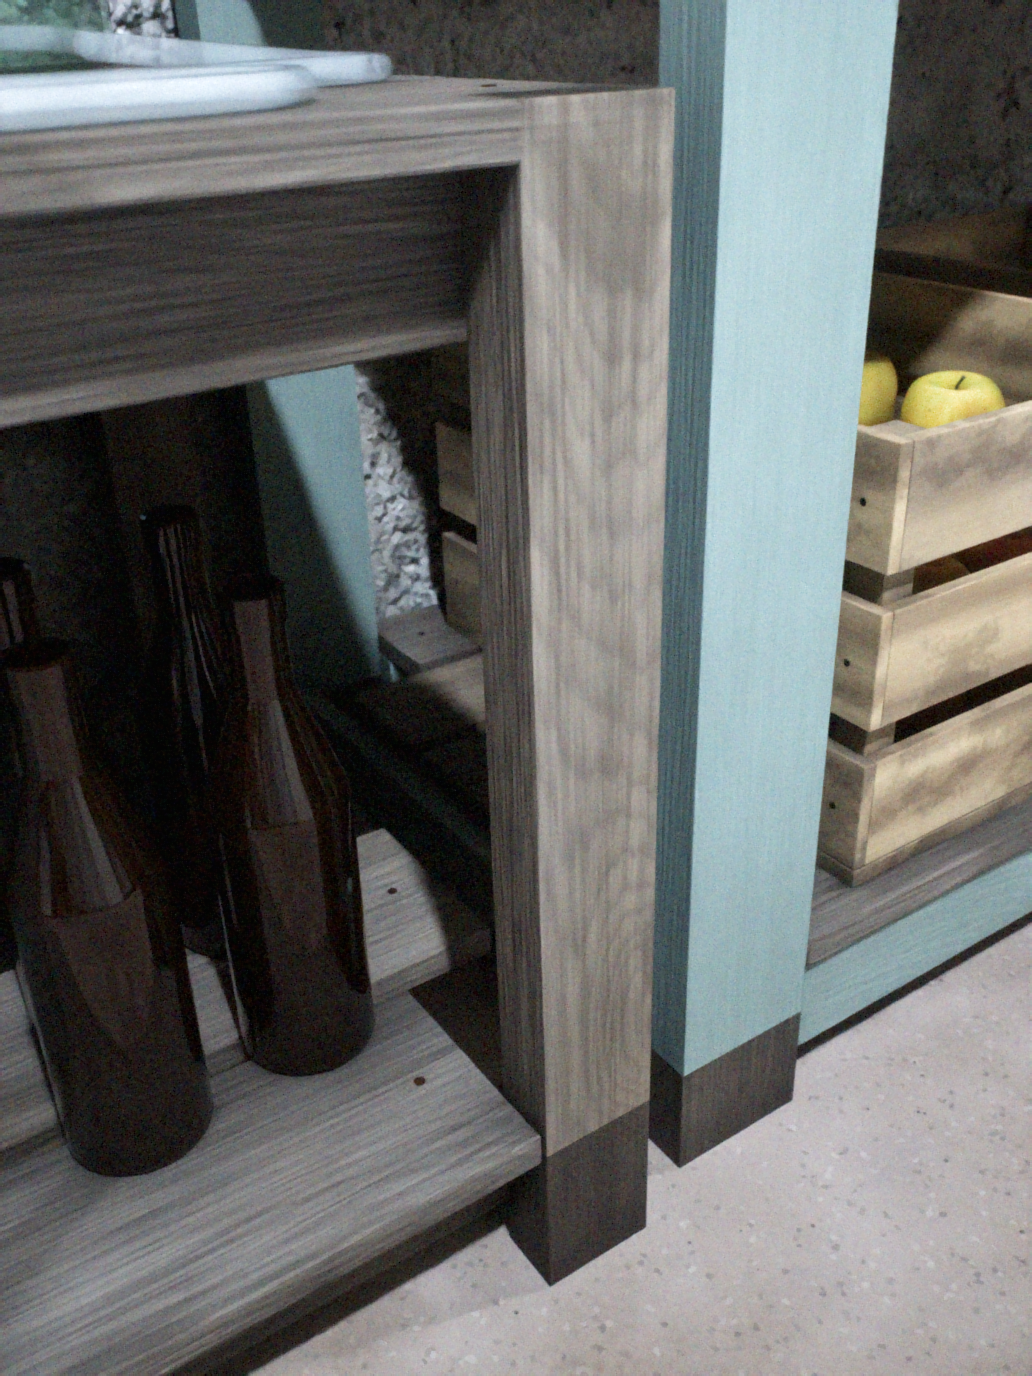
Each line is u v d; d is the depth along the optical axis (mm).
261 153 366
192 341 414
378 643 1092
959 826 804
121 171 347
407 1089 644
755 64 475
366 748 959
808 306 536
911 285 993
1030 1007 841
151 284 400
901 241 1222
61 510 968
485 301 453
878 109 517
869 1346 633
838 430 575
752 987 705
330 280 433
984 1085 782
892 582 687
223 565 1060
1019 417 680
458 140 398
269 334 428
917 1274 668
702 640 577
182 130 352
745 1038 720
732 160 486
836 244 532
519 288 434
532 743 517
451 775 886
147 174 351
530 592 485
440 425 1012
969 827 812
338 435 997
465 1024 841
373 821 975
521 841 549
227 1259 559
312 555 1024
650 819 572
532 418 454
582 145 424
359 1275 637
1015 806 833
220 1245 565
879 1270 671
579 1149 636
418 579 1175
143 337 405
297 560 1018
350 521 1032
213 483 1030
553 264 435
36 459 945
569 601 496
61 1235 572
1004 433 678
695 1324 646
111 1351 522
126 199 350
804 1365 626
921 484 655
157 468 938
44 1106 640
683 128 494
